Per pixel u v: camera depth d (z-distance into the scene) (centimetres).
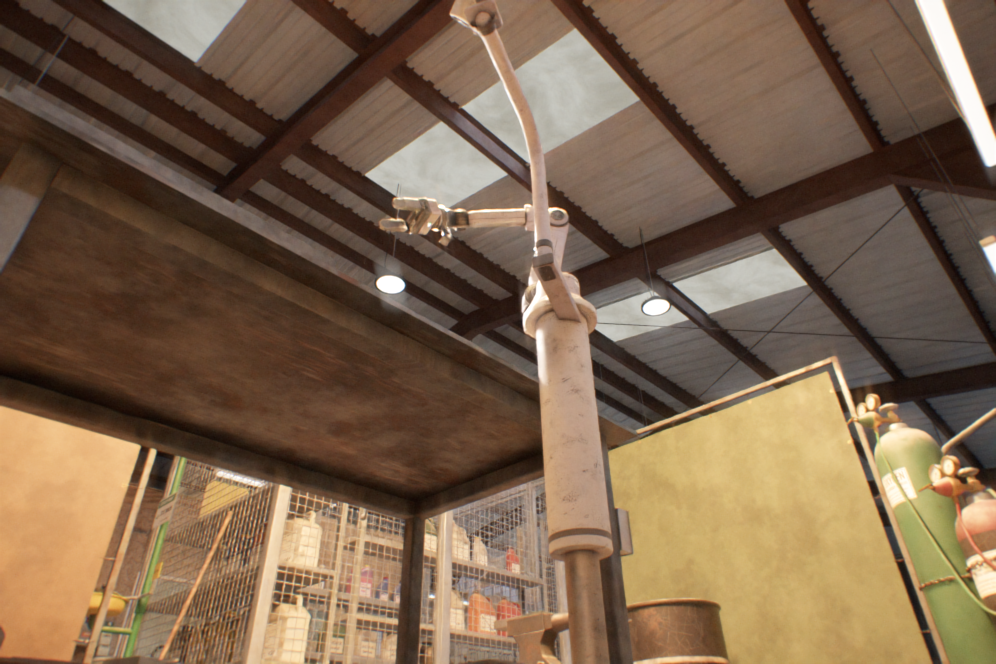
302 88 591.9
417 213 172.0
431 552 407.1
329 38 541.0
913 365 945.7
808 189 605.1
